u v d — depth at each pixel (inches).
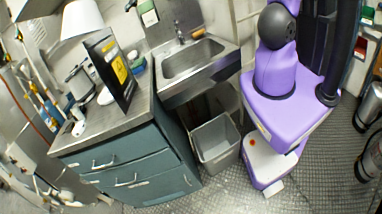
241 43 35.78
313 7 8.46
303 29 11.06
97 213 27.53
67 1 20.15
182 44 28.70
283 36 8.73
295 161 17.04
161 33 29.16
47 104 17.73
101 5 23.27
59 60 24.23
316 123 7.33
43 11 15.25
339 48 4.96
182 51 27.92
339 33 4.68
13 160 9.06
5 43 14.57
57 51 23.27
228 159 28.83
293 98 10.18
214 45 25.49
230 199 24.33
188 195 29.47
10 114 10.56
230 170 30.94
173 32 29.76
